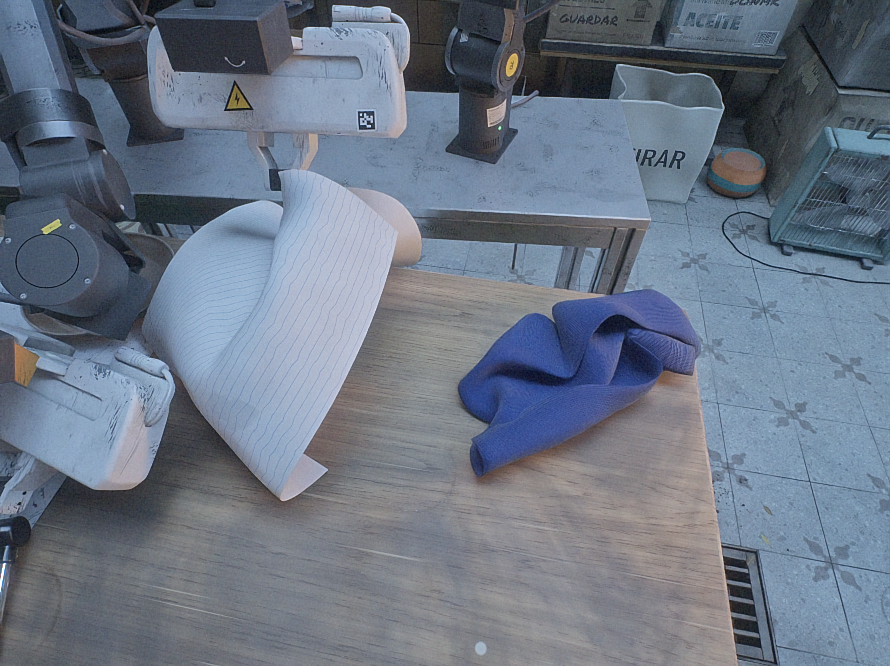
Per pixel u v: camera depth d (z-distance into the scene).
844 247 1.810
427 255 1.849
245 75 0.395
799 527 1.240
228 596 0.364
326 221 0.393
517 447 0.396
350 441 0.440
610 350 0.445
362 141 0.755
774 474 1.325
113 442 0.339
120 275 0.361
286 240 0.370
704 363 1.547
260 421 0.351
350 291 0.382
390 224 0.486
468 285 0.557
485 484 0.416
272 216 0.600
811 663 1.065
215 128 0.410
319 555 0.381
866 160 1.609
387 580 0.370
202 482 0.417
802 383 1.501
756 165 2.015
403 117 0.407
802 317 1.661
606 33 1.942
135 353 0.372
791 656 1.073
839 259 1.832
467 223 0.673
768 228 1.940
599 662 0.339
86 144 0.387
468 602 0.361
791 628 1.105
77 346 0.503
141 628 0.351
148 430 0.358
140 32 0.631
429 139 0.758
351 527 0.394
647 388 0.432
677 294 1.726
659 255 1.847
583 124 0.784
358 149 0.741
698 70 2.330
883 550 1.206
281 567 0.376
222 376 0.347
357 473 0.422
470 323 0.523
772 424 1.416
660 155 1.888
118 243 0.408
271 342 0.343
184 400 0.466
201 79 0.397
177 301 0.426
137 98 0.708
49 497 0.408
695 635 0.348
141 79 0.697
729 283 1.758
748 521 1.249
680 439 0.441
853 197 1.664
